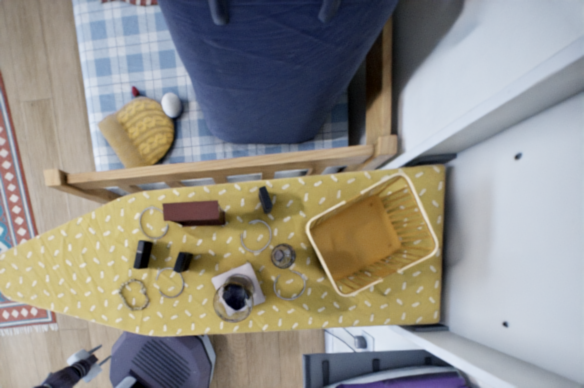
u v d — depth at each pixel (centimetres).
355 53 44.7
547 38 30.2
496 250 37.0
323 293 47.2
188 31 41.9
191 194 46.3
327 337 132.1
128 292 49.6
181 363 117.2
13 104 130.4
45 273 50.2
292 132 71.1
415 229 44.6
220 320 49.2
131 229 47.9
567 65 22.3
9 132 131.8
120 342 119.8
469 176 40.8
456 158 43.1
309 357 49.1
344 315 47.6
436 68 47.9
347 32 40.4
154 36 78.1
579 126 26.9
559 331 29.8
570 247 28.3
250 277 45.7
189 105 80.1
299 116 62.3
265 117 64.2
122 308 50.2
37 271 50.2
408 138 57.6
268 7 37.2
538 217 31.3
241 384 143.9
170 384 119.1
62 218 137.1
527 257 32.8
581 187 27.0
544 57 30.6
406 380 44.6
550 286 30.4
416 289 46.1
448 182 45.2
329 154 61.4
